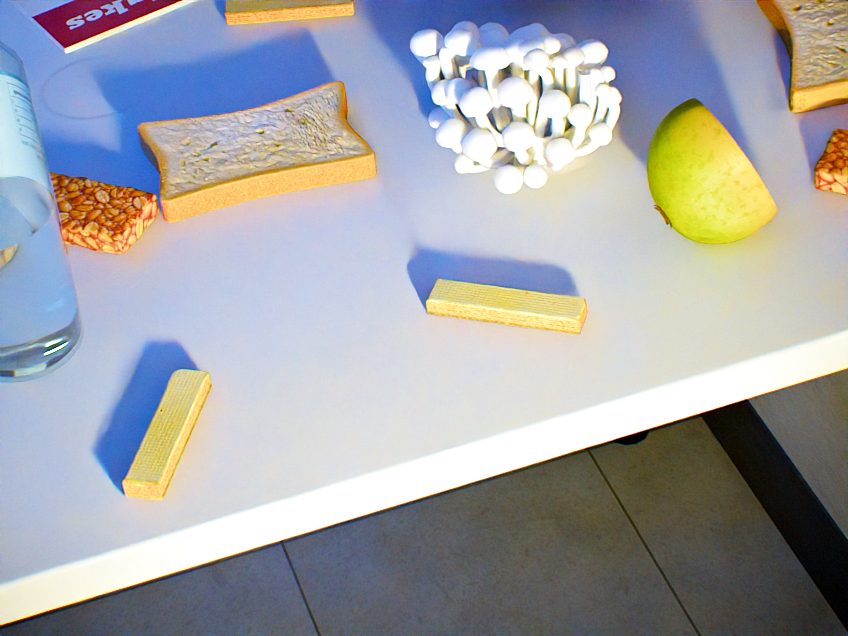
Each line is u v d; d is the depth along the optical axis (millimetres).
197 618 1901
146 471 987
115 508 983
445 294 1068
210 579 1937
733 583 1875
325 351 1057
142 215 1143
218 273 1115
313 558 1946
